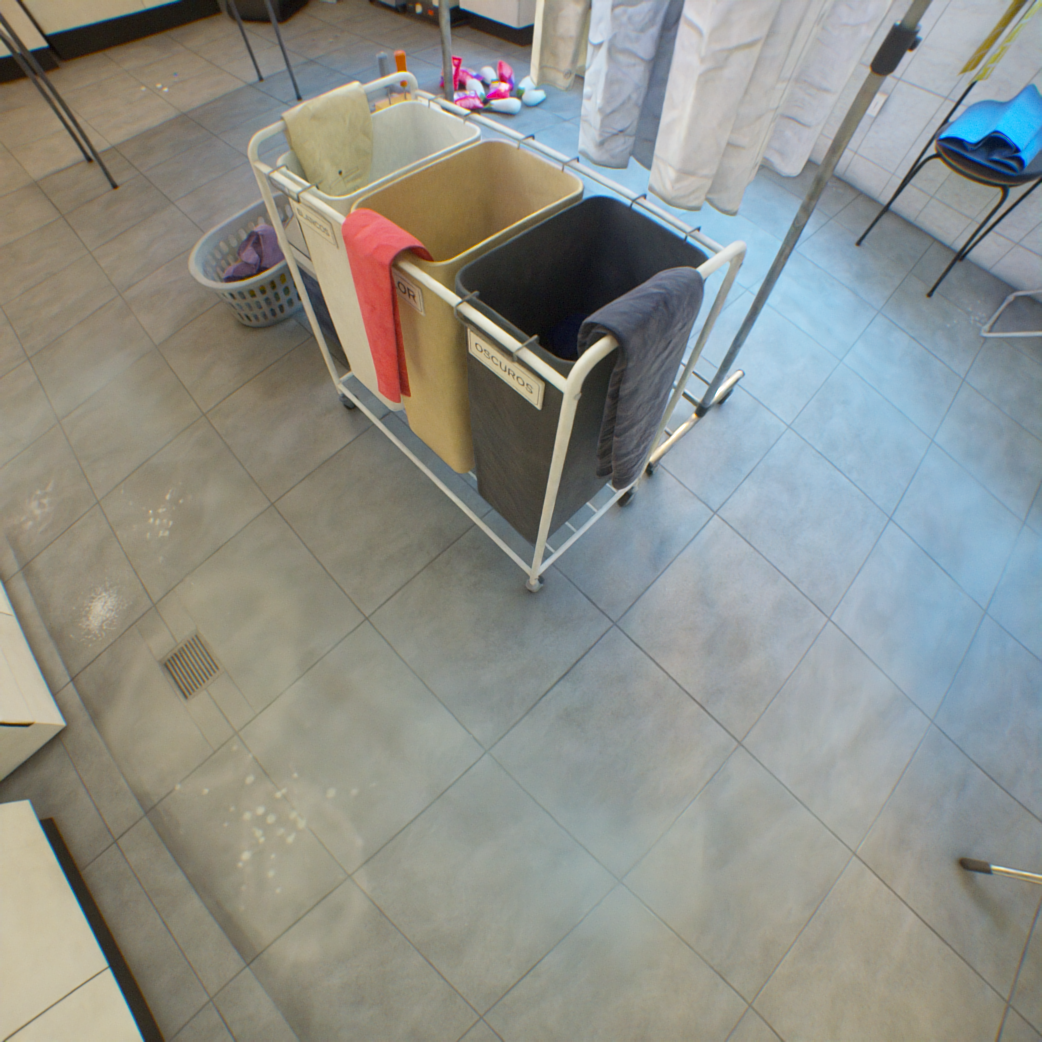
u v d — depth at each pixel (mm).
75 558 1285
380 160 931
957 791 1073
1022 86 1526
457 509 1364
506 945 963
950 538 1355
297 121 755
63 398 1509
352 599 1265
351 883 1008
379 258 643
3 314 1681
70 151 2157
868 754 1117
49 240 1863
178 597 1254
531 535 1096
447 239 914
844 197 2049
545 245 740
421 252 658
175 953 925
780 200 1990
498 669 1207
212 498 1366
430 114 864
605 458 808
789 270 1789
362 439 1443
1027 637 1232
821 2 553
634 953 954
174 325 1628
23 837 858
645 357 573
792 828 1055
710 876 1019
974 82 1494
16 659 1079
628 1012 904
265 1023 882
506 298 769
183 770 1085
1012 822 1043
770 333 1644
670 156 651
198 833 1030
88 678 1157
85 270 1772
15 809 885
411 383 1034
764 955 944
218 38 2697
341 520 1347
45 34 2433
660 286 555
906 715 1153
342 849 1037
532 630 1244
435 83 2355
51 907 809
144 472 1396
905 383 1590
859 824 1051
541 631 1244
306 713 1155
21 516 1334
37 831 892
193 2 2750
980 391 1598
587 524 1212
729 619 1258
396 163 962
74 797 1041
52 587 1249
